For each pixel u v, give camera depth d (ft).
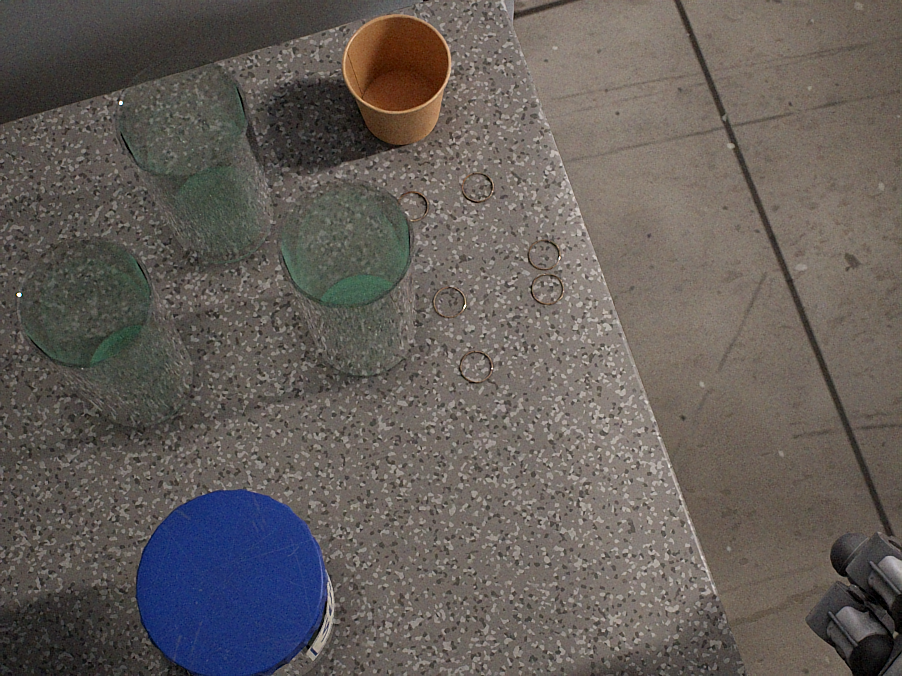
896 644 2.289
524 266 3.033
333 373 2.976
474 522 2.892
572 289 3.019
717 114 6.371
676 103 6.387
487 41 3.171
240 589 2.460
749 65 6.432
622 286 6.166
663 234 6.226
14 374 2.982
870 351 6.080
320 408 2.957
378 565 2.872
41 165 3.104
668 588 2.854
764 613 5.798
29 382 2.978
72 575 2.872
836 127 6.350
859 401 6.024
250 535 2.485
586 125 6.364
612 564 2.868
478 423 2.946
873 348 6.084
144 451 2.937
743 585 5.829
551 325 2.999
